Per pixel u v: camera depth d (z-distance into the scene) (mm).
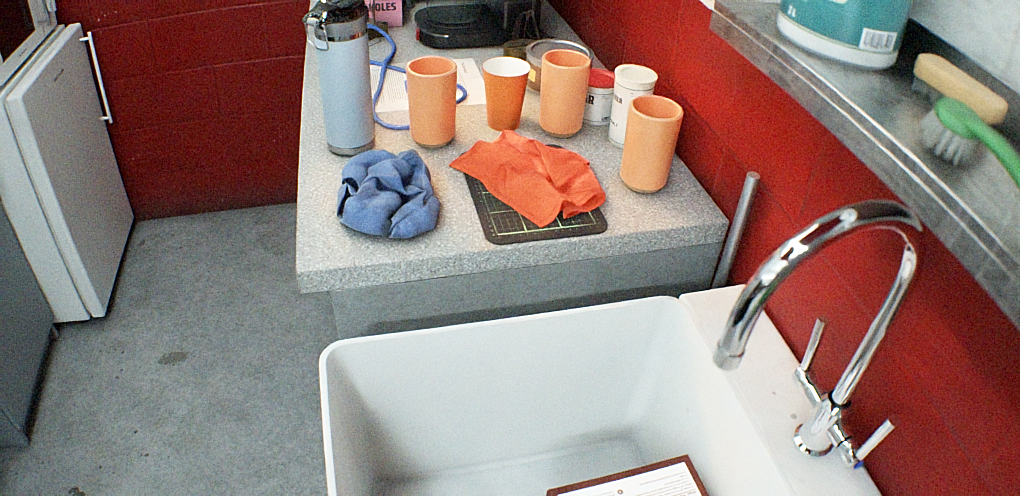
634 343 935
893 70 532
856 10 488
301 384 1792
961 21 489
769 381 786
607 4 1313
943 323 562
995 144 357
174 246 2214
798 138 776
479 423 956
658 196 1000
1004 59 448
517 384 924
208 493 1483
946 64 473
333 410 761
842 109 474
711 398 823
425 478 996
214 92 2092
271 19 1992
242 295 2049
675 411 922
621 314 892
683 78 1049
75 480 1435
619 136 1092
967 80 451
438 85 990
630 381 986
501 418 961
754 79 852
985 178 392
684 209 977
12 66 1410
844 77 501
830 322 750
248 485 1519
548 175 996
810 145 754
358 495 818
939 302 567
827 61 525
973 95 432
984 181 389
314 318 1996
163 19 1878
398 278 873
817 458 691
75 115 1732
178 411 1669
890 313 564
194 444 1593
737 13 601
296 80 2151
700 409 852
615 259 950
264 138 2254
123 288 2025
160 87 2020
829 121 492
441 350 848
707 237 970
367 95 993
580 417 1008
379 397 873
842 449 641
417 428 930
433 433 945
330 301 2058
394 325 926
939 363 568
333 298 867
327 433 696
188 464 1541
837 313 735
